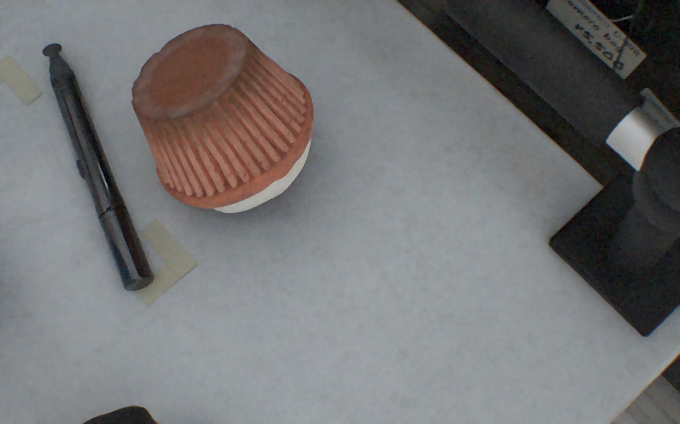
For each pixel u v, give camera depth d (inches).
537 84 15.33
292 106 17.72
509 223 18.82
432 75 19.99
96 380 18.76
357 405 18.06
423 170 19.37
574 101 14.95
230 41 17.56
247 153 17.35
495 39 15.52
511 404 17.73
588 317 18.07
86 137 19.85
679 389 40.15
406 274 18.74
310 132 17.91
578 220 18.36
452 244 18.82
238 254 19.25
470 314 18.35
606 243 18.15
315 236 19.19
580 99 14.89
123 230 19.08
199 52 17.77
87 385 18.75
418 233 18.97
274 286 18.96
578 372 17.77
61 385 18.81
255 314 18.83
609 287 17.89
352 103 19.99
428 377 18.07
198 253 19.35
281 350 18.55
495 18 15.43
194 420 18.31
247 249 19.26
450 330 18.30
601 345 17.87
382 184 19.37
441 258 18.76
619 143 14.82
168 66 17.93
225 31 17.80
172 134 17.20
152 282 19.25
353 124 19.84
